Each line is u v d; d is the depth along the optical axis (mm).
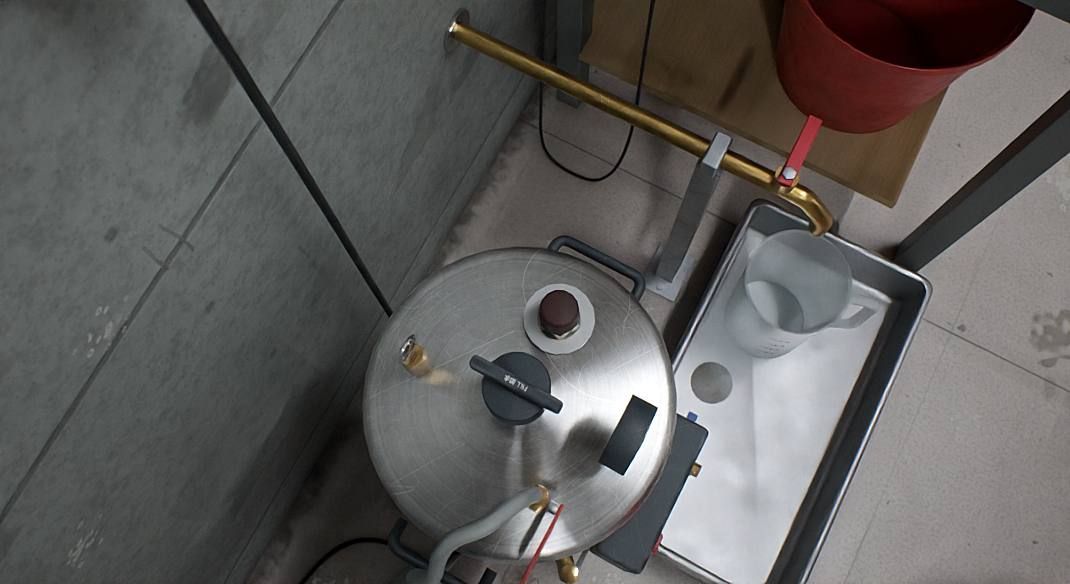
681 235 1256
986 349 1417
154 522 951
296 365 1124
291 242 943
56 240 599
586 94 1048
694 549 1338
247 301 912
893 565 1335
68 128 560
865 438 1278
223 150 739
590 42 1378
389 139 1059
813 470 1364
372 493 1384
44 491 727
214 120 706
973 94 1535
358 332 1291
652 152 1522
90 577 873
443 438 860
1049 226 1468
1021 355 1413
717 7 1389
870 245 1468
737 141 1523
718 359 1413
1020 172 1085
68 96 547
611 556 967
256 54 717
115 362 737
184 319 810
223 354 918
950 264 1456
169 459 914
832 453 1369
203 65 659
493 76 1312
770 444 1376
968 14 1240
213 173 741
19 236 565
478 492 847
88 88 560
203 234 772
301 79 802
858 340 1415
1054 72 1542
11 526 706
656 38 1377
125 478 846
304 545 1366
